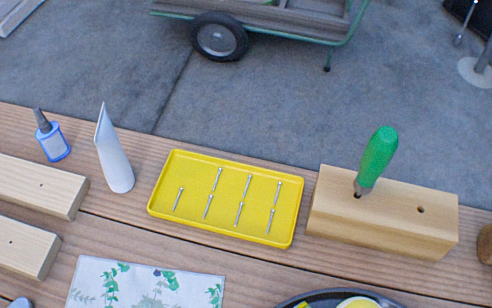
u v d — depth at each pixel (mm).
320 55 1906
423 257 547
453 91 1800
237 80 1806
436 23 2089
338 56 1906
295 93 1767
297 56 1899
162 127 1657
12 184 588
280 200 603
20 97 1752
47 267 534
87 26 2027
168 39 1960
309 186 621
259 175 626
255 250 564
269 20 1731
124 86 1784
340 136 1641
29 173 599
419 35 2021
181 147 658
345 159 1579
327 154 1591
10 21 1978
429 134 1654
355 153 1596
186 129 1652
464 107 1746
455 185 1516
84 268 543
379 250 561
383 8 2142
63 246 561
